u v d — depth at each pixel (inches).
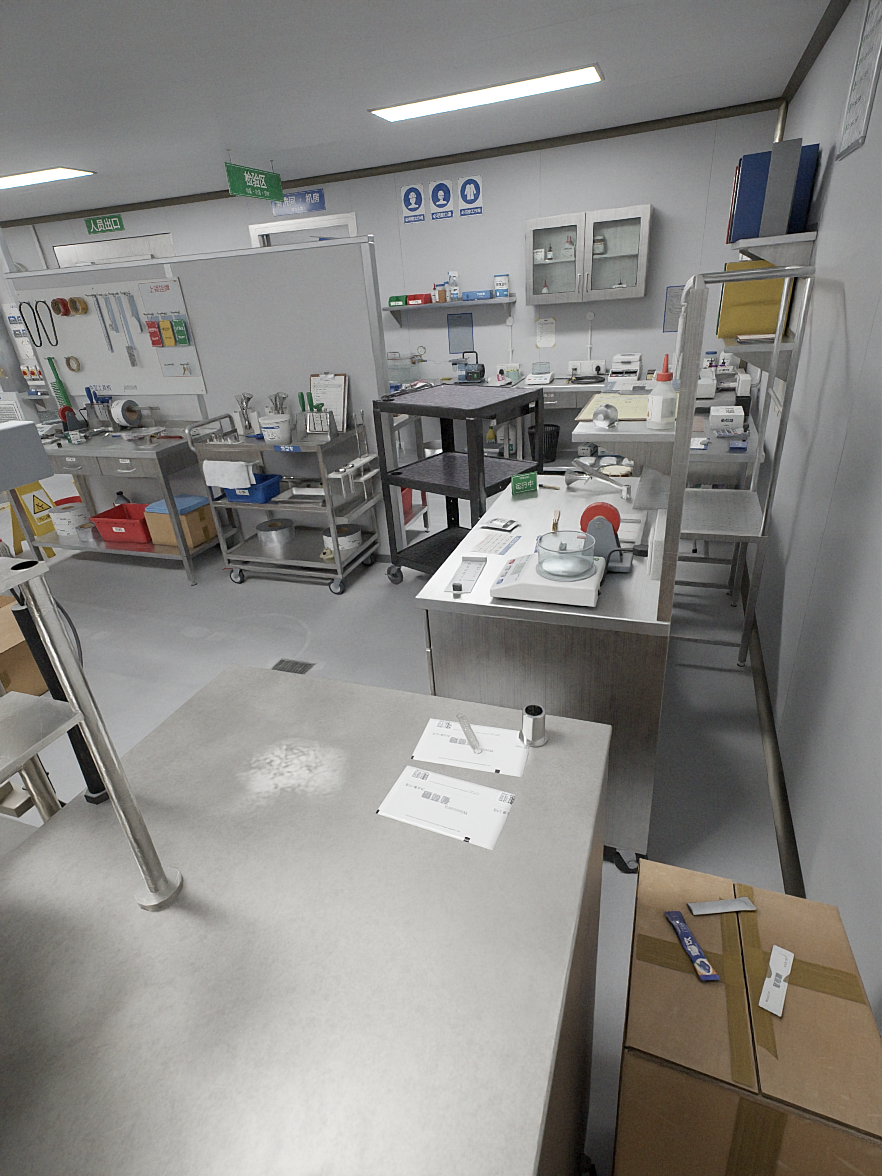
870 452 57.18
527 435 212.08
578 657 57.64
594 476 85.79
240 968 21.23
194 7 79.61
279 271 129.05
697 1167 30.39
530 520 77.56
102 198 209.38
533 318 194.71
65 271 147.56
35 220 242.13
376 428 124.16
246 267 131.22
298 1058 18.64
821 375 80.90
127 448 138.05
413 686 104.89
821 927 37.11
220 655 119.03
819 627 68.55
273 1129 17.17
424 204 191.07
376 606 132.45
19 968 21.95
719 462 115.90
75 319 152.21
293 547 145.97
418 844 25.24
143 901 23.54
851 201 75.79
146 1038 19.51
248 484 129.43
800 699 73.99
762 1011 31.94
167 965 21.55
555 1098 19.91
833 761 58.90
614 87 129.47
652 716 57.72
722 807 76.96
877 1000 44.24
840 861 54.40
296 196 203.51
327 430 135.35
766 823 74.38
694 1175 30.58
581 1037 30.42
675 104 148.35
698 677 101.21
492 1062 18.15
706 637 111.77
